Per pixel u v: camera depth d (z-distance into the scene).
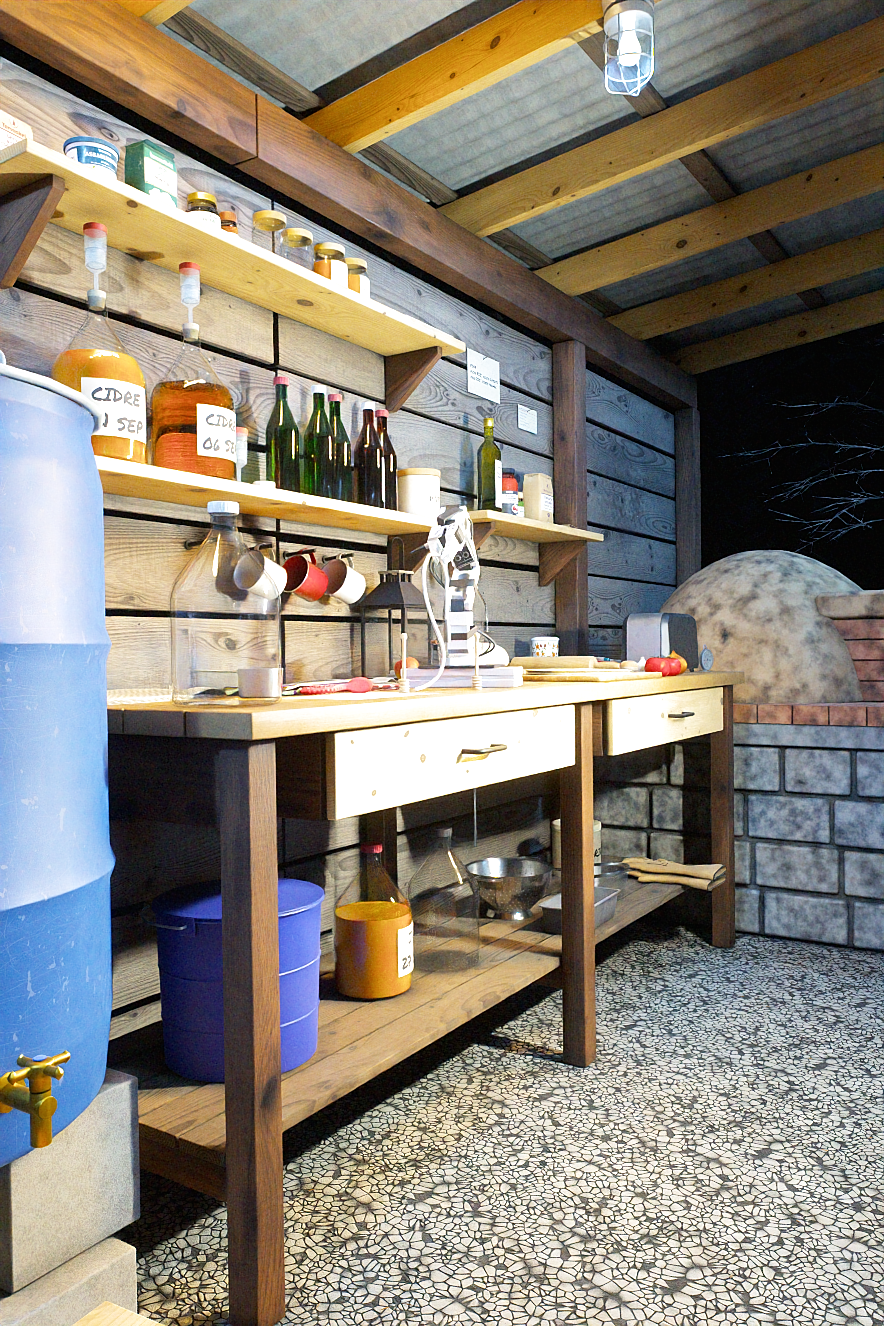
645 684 2.463
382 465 2.426
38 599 1.117
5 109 1.748
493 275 2.987
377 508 2.313
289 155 2.236
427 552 2.609
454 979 2.131
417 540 2.625
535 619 3.384
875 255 3.449
